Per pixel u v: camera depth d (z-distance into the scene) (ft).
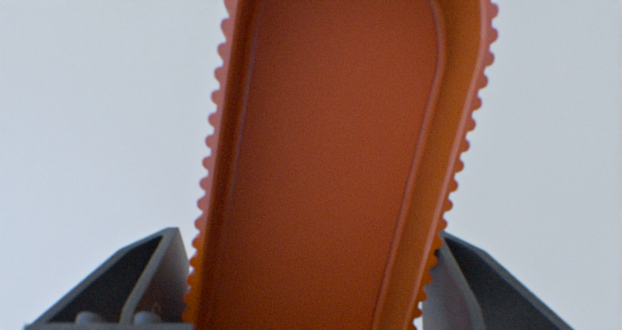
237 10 0.328
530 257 1.332
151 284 0.346
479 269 0.399
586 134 1.409
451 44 0.405
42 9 1.343
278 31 0.402
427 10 0.406
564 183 1.377
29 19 1.335
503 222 1.343
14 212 1.243
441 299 0.388
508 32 1.446
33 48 1.321
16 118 1.285
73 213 1.255
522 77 1.424
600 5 1.487
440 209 0.382
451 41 0.404
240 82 0.409
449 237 0.413
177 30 1.363
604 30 1.473
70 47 1.330
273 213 0.448
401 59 0.416
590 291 1.329
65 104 1.302
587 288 1.329
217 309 0.472
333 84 0.418
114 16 1.356
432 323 0.416
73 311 0.362
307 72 0.413
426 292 0.437
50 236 1.240
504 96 1.409
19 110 1.289
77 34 1.338
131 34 1.351
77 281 1.227
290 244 0.458
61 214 1.252
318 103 0.422
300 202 0.447
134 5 1.366
